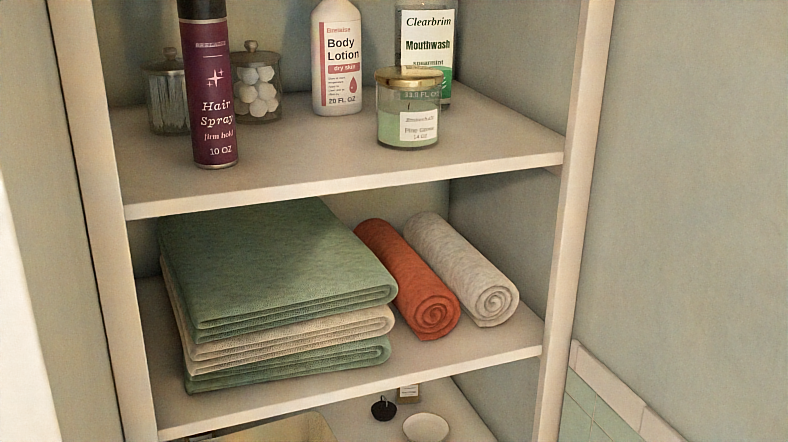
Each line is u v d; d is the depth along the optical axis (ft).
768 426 2.605
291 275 3.468
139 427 3.013
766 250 2.506
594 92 3.197
